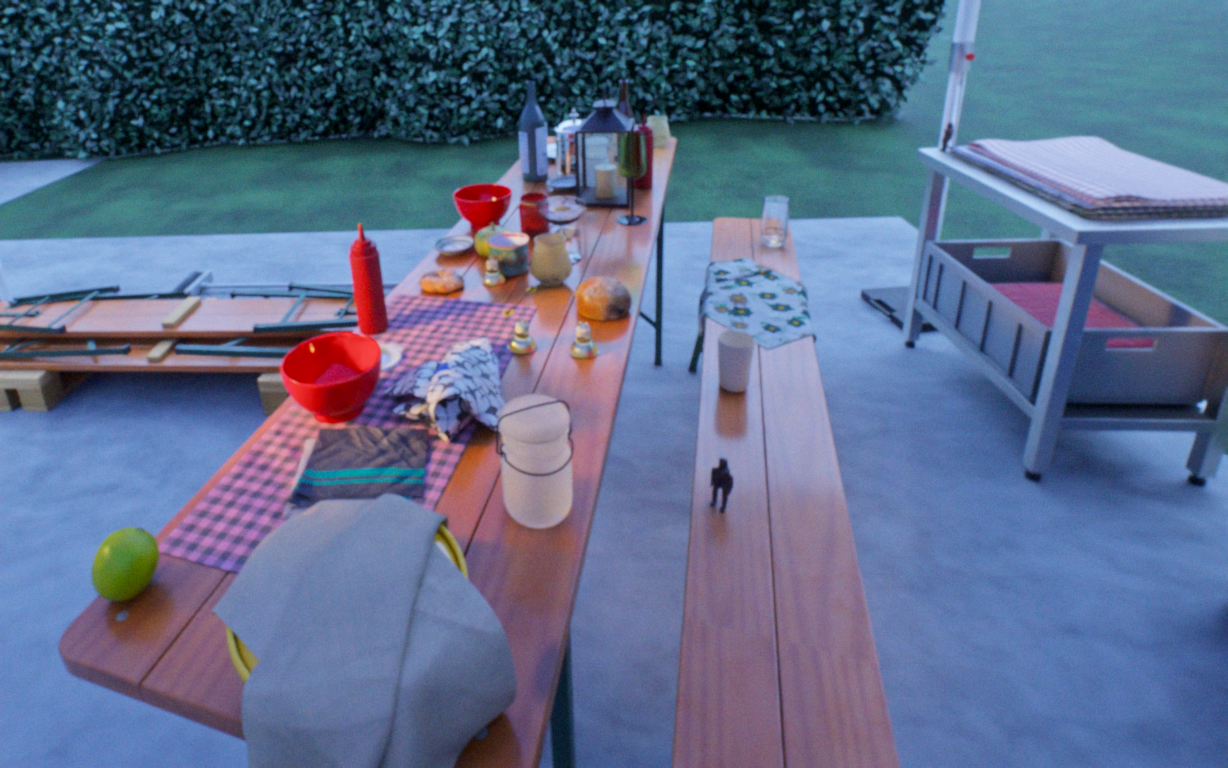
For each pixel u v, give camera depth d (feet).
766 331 5.644
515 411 2.526
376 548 1.964
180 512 2.828
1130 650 4.473
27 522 6.434
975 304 6.618
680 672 3.021
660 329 7.891
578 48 18.958
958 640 4.631
